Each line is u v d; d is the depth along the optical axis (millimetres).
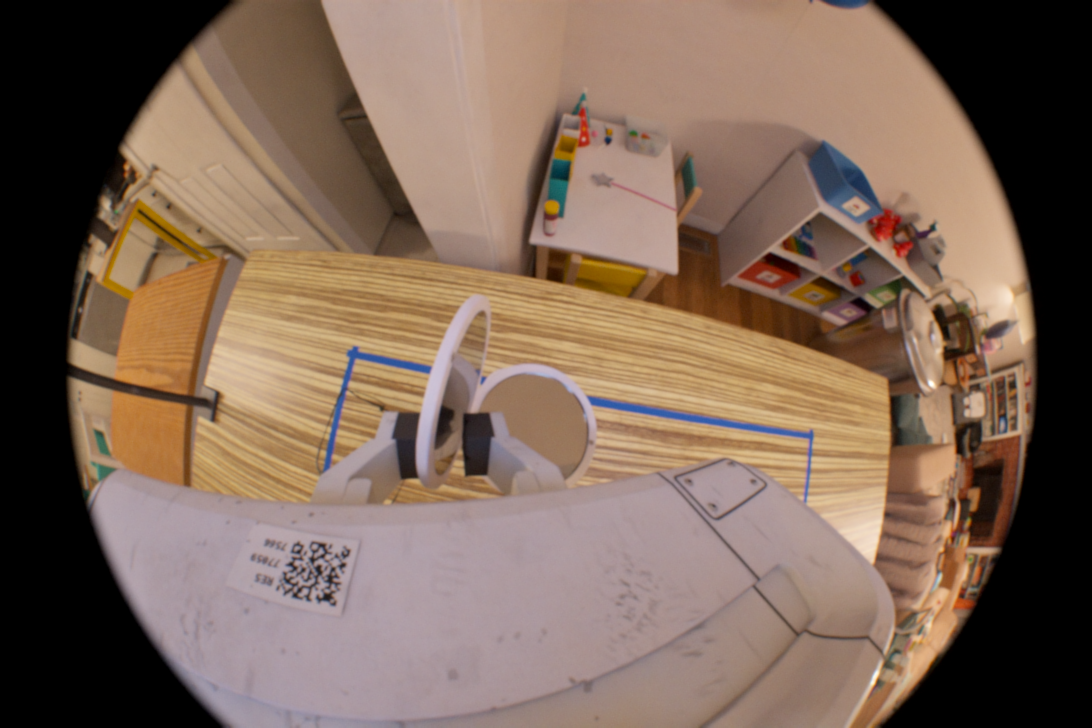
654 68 701
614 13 527
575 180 852
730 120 811
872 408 433
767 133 799
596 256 857
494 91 298
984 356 777
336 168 833
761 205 1070
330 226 915
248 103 346
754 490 70
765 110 708
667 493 65
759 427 397
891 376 814
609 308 416
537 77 493
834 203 709
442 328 387
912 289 897
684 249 1425
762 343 430
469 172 322
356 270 395
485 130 293
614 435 376
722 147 946
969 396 1315
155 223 666
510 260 727
